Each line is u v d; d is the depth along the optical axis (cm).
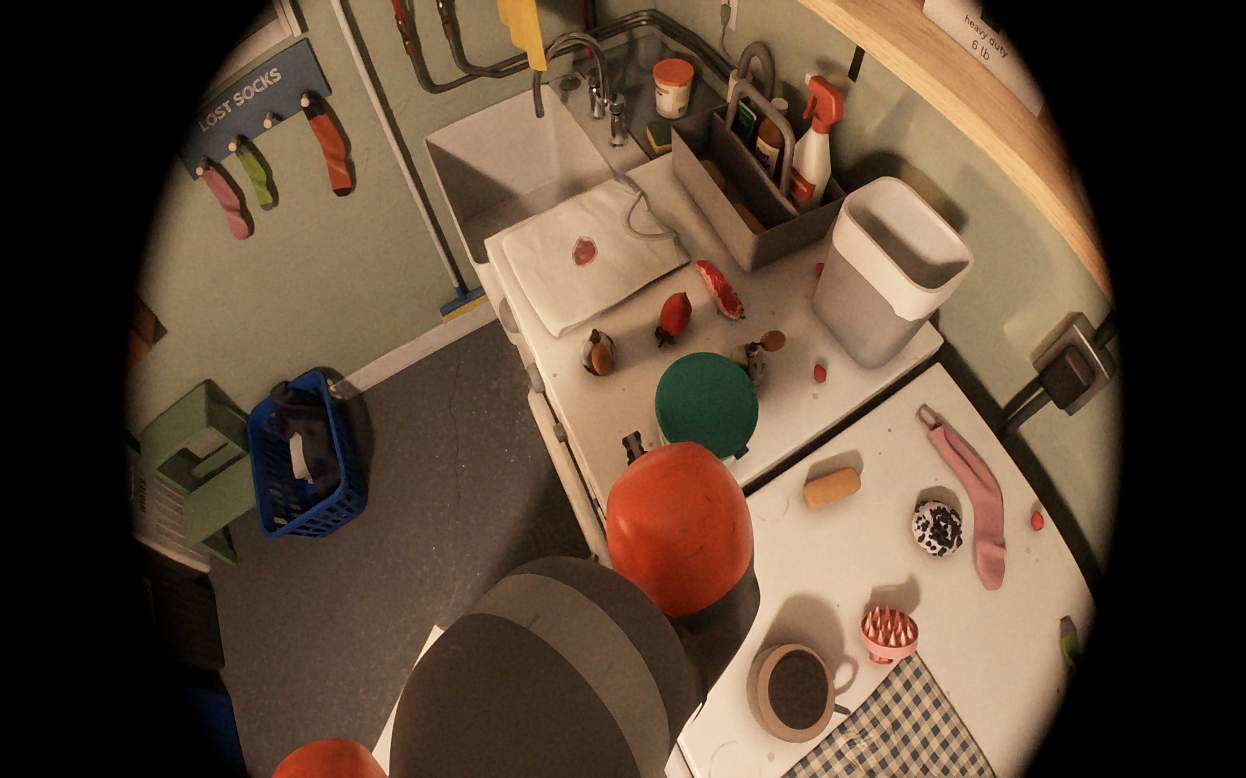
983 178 72.9
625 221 95.9
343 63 110.4
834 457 74.4
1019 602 63.0
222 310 138.1
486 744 16.6
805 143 79.0
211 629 154.0
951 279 61.4
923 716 58.1
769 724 54.3
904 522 69.4
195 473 162.3
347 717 147.3
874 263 65.7
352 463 174.6
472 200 155.6
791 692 55.0
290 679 152.3
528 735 17.0
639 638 22.2
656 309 87.4
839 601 65.4
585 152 133.2
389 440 189.9
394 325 185.6
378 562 169.3
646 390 80.4
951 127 74.5
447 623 159.7
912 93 78.8
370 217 147.3
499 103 137.1
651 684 21.4
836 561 67.7
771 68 101.1
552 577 23.4
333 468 174.7
